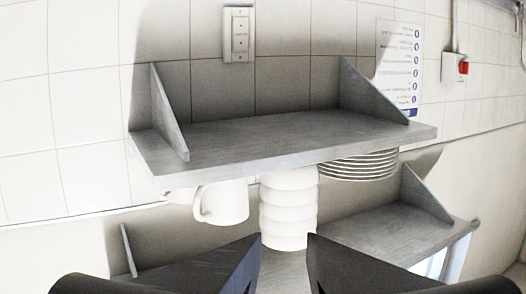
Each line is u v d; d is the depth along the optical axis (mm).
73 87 626
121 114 690
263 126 743
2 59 532
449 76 1120
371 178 736
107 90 664
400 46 1024
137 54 677
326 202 1031
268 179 656
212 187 572
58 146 635
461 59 1106
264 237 700
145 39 677
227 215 583
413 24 1034
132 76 683
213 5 729
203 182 509
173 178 485
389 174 757
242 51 772
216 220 586
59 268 687
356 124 768
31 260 648
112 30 639
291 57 853
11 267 622
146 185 751
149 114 720
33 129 599
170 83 727
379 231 994
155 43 690
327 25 881
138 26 663
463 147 1357
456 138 1297
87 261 721
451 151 1312
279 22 815
